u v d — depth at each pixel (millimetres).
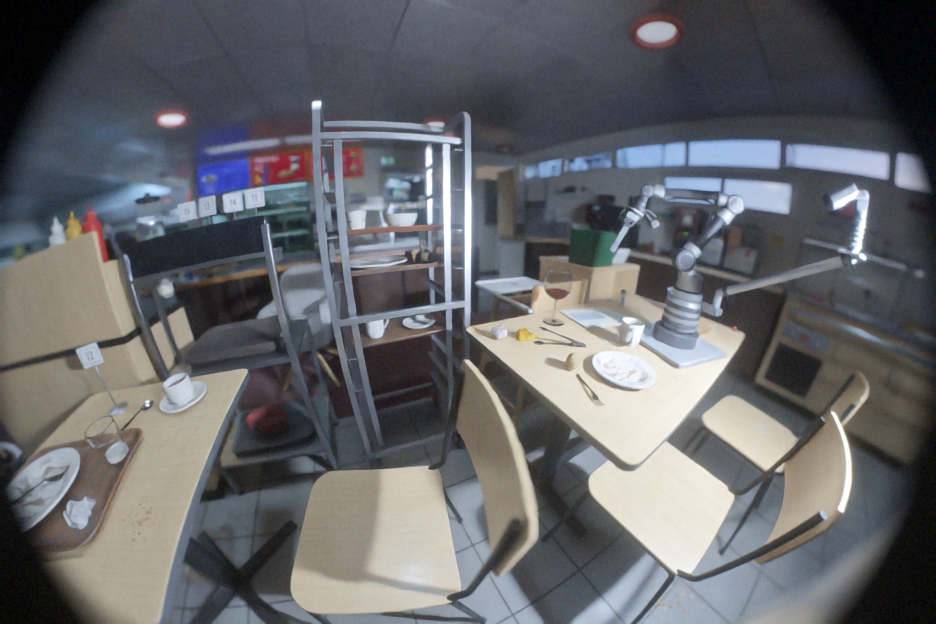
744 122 1301
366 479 632
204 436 378
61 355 314
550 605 548
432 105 2353
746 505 661
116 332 440
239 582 466
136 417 362
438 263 951
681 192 611
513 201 3151
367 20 957
